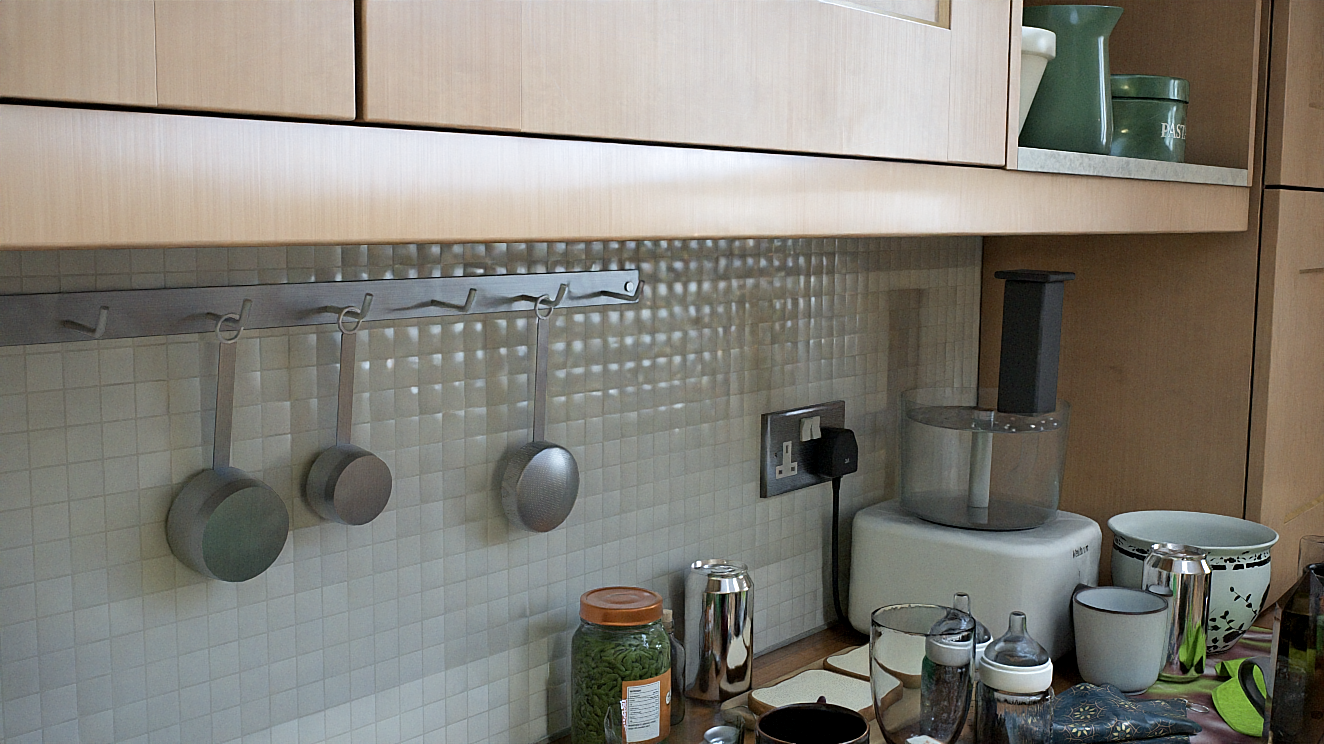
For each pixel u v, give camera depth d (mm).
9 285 787
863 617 1426
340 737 998
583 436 1174
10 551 800
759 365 1365
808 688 1228
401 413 1019
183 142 509
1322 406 1711
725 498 1339
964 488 1728
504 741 1129
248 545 879
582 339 1164
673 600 1288
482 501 1089
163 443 871
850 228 868
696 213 747
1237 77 1461
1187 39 1492
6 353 789
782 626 1434
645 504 1246
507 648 1124
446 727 1079
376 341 995
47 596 819
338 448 950
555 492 1094
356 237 574
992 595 1329
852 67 850
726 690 1248
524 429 1119
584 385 1171
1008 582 1321
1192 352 1555
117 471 848
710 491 1320
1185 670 1314
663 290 1241
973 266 1700
